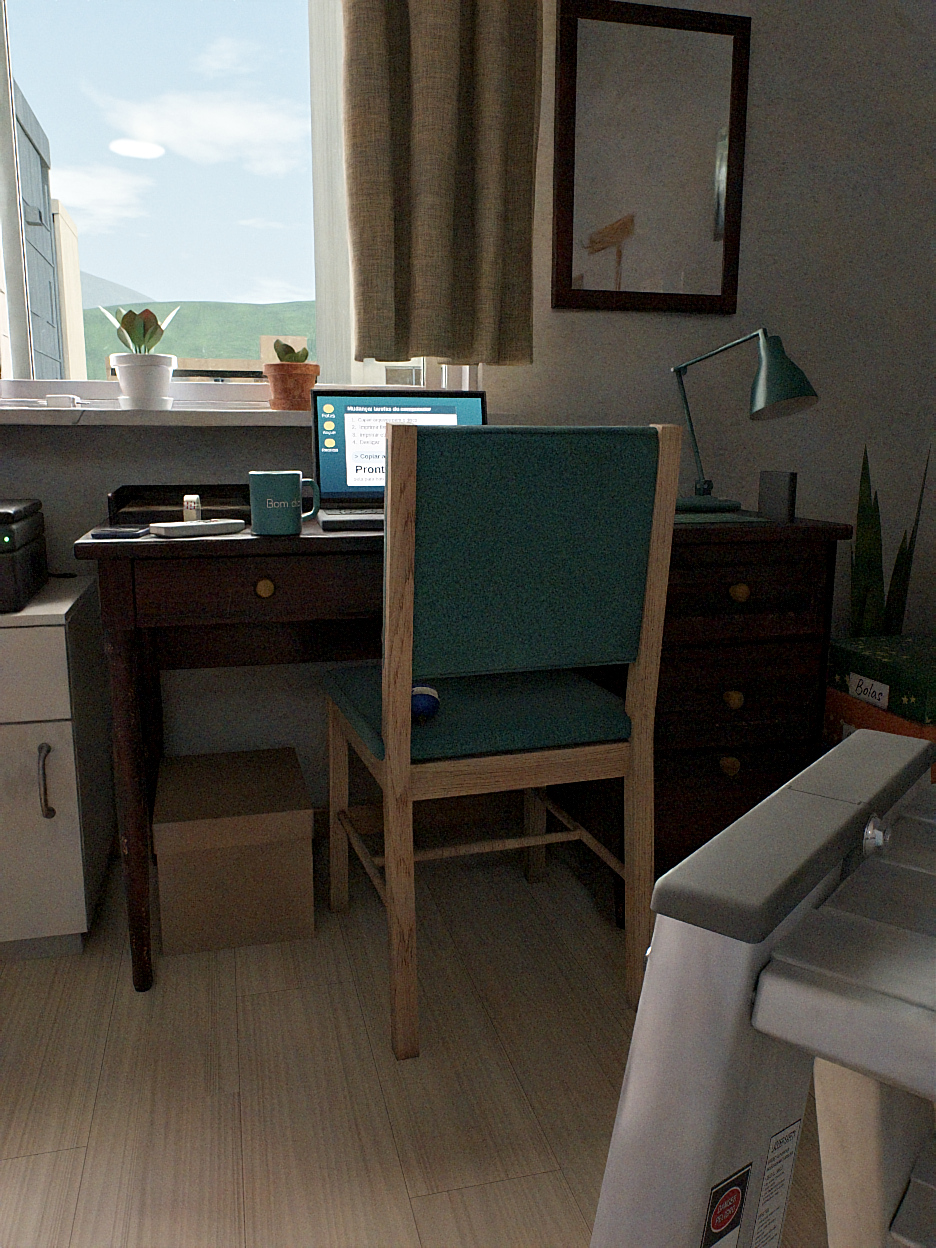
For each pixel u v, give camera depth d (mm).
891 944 287
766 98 2192
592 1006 1572
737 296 2258
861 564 2213
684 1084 271
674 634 1716
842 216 2288
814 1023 262
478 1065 1424
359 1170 1219
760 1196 302
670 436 1382
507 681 1717
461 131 1900
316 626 2101
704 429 2297
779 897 279
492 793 2316
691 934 279
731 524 1728
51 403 1835
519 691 1631
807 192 2256
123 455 1990
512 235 1953
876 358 2376
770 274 2269
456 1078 1395
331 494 1804
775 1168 311
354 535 1520
